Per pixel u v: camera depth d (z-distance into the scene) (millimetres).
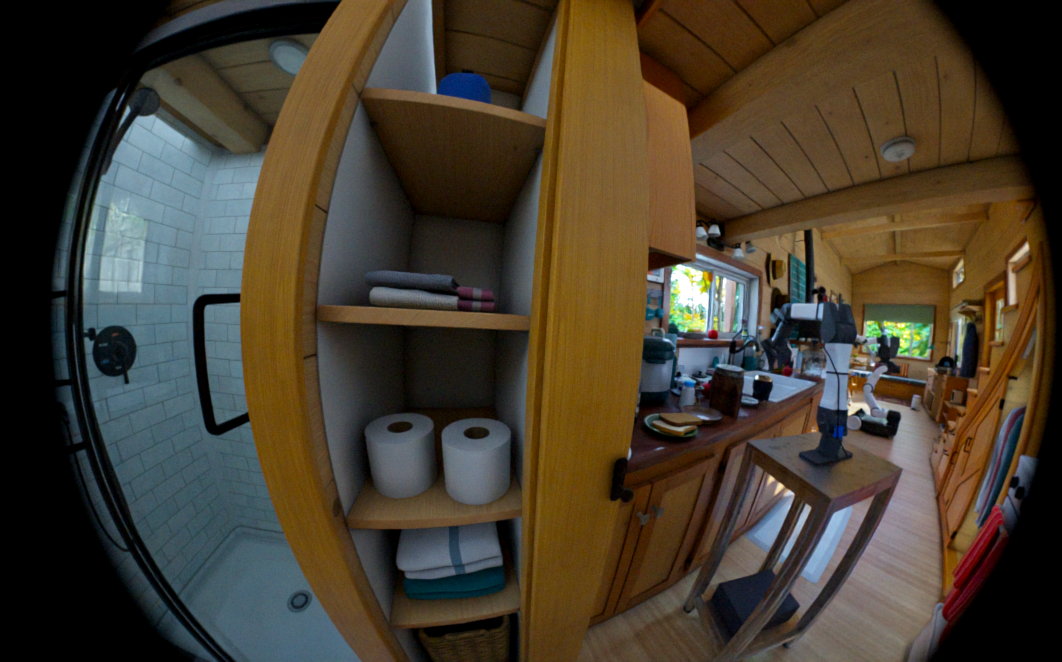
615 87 254
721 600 528
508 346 491
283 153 141
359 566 219
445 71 528
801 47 252
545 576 267
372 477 290
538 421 266
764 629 385
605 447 281
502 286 628
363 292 324
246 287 142
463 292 438
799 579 595
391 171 358
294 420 166
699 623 553
